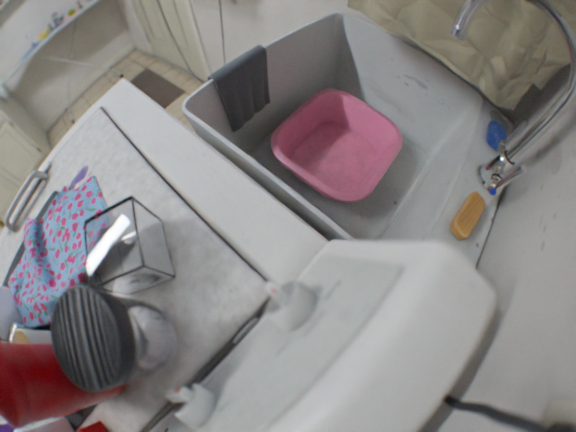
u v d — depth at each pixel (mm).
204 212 315
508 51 255
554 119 184
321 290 193
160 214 307
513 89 309
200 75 1601
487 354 187
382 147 724
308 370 128
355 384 104
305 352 144
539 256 191
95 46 1507
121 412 215
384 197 712
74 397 132
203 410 148
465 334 107
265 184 434
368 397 99
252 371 168
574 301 102
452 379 99
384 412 96
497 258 292
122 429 205
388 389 100
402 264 143
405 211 614
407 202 671
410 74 603
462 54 342
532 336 137
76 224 292
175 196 316
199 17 1024
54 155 361
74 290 144
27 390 79
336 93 707
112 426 204
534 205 249
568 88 134
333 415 98
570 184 168
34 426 114
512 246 266
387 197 712
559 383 69
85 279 253
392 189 721
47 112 1488
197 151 345
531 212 251
